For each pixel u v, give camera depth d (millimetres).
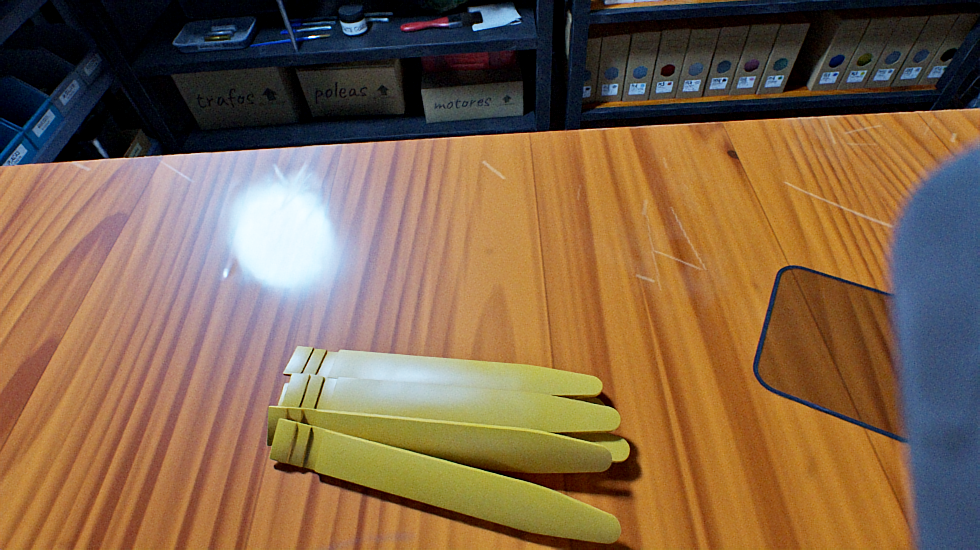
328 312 241
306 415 202
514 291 242
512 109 1634
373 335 232
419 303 241
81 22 1401
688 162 288
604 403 206
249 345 233
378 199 286
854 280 234
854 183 270
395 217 276
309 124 1701
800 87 1568
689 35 1429
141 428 212
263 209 287
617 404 205
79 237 283
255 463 200
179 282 258
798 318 223
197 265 265
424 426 193
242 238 274
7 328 248
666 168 286
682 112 1554
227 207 290
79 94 1404
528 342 225
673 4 1336
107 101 1877
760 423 197
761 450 191
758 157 287
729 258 246
